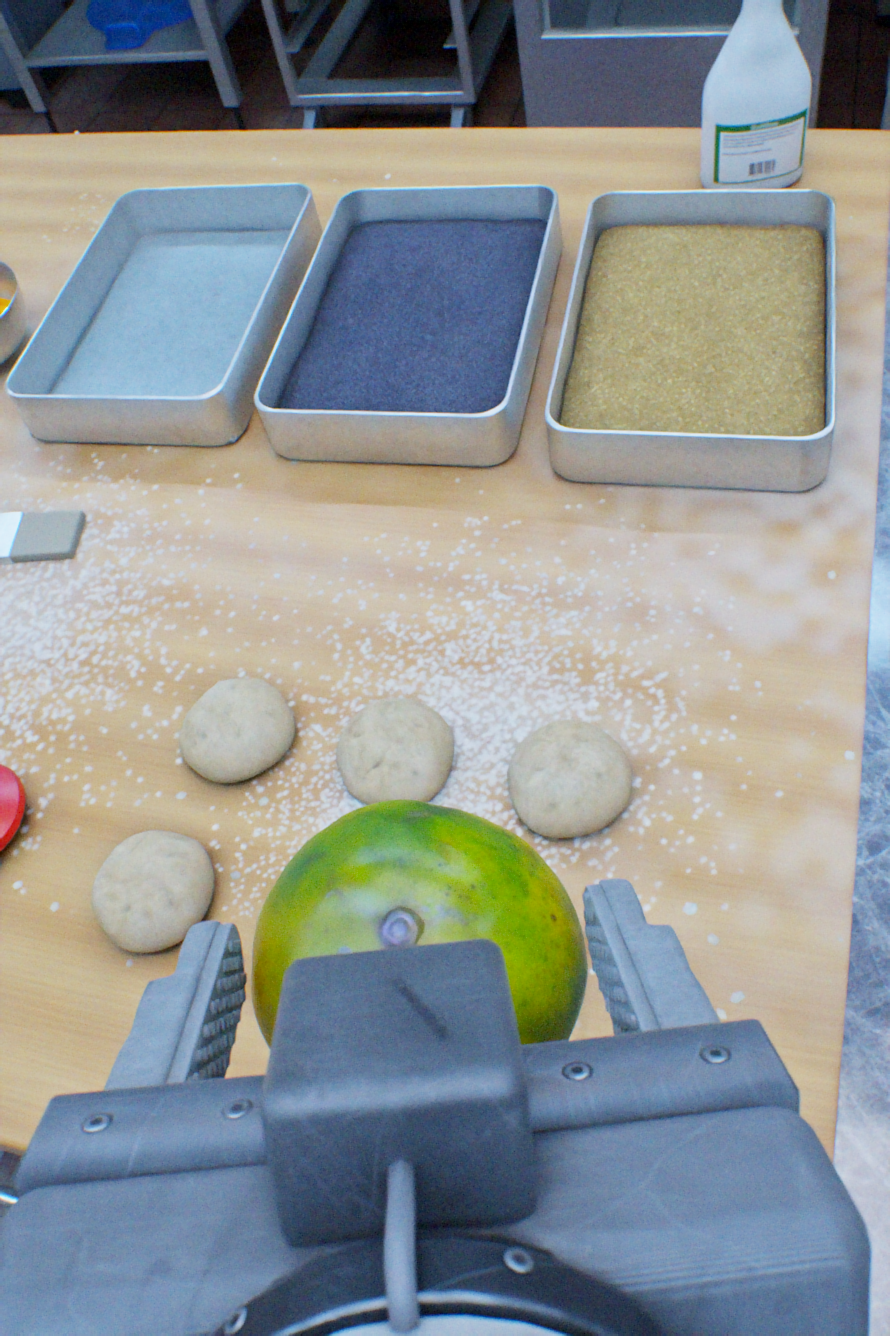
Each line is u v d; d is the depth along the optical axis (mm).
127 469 805
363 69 2908
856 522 679
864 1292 129
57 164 1078
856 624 637
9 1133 542
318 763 638
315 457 772
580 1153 143
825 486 699
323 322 832
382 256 857
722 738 608
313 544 735
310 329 837
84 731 676
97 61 2678
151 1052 197
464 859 246
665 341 765
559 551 701
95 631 721
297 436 758
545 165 948
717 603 660
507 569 699
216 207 932
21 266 982
